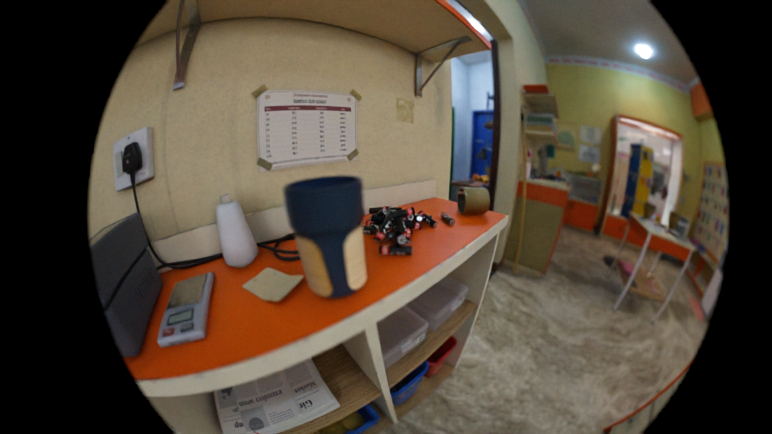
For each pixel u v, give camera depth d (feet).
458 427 1.450
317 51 0.848
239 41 0.472
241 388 0.549
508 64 3.449
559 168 9.033
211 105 0.529
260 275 0.639
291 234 0.984
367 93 1.210
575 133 7.660
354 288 0.603
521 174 4.853
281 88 0.799
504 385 2.017
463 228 1.201
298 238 0.504
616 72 4.066
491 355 2.673
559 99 7.716
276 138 0.874
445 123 1.909
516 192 4.779
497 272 5.228
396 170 1.604
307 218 0.457
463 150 13.287
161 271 0.392
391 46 1.191
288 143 0.936
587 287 3.828
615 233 5.999
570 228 8.203
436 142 1.880
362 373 1.076
